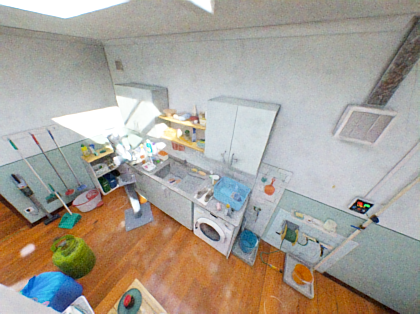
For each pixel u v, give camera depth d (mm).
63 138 2338
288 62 1202
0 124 1775
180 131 2164
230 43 1373
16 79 1771
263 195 1918
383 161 1148
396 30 864
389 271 1480
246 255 2090
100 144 2860
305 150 1419
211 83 1650
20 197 2128
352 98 1090
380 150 1130
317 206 1596
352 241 1551
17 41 1693
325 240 1720
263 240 2315
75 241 1686
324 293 1791
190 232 2382
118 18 1113
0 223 2393
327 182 1436
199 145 1913
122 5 854
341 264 1743
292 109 1331
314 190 1539
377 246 1439
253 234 2142
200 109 1887
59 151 2347
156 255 2078
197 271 1935
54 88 2073
